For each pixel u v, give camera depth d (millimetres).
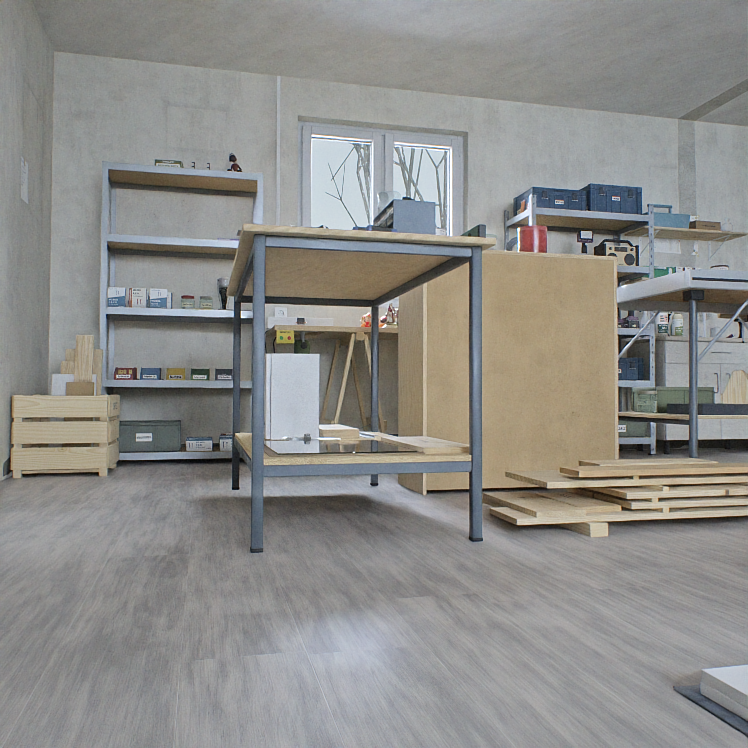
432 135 5039
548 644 1181
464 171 5079
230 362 4572
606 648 1164
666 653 1143
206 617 1316
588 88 4884
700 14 3931
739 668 986
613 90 4915
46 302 4234
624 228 5158
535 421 3013
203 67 4586
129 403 4418
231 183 4434
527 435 3002
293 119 4719
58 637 1208
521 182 5099
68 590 1493
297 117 4726
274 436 2641
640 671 1068
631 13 3921
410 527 2198
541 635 1224
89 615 1327
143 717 913
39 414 3435
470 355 2021
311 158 4840
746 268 5532
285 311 4625
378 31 4121
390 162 4936
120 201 4443
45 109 4157
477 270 2017
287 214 4690
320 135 4824
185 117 4553
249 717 913
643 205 5331
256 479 1852
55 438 3449
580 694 986
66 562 1737
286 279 2633
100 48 4339
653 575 1631
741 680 945
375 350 3196
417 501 2722
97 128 4424
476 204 5011
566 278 3068
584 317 3083
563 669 1075
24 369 3729
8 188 3389
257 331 1865
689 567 1707
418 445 2128
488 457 2957
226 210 4596
